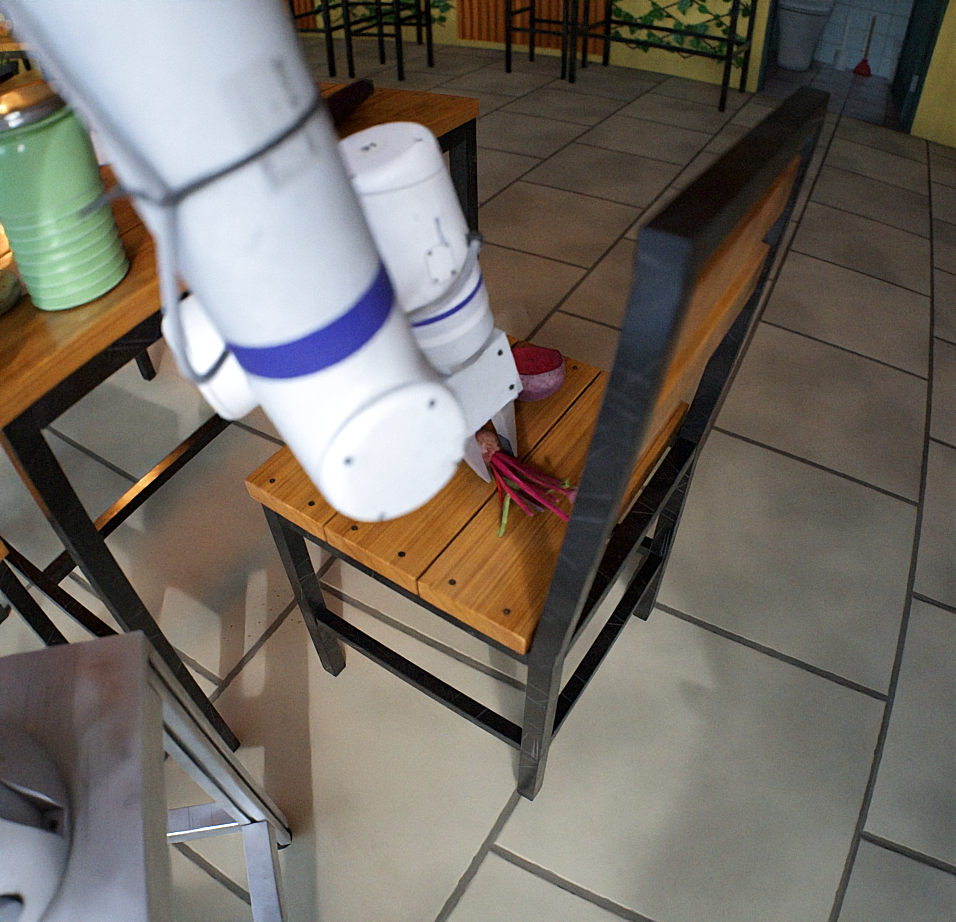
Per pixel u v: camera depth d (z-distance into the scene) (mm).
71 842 419
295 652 1144
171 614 1195
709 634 1150
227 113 242
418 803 963
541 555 717
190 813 814
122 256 604
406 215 487
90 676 516
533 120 2975
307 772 996
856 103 3508
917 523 1302
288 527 820
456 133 954
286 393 363
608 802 957
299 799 965
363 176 464
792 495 1366
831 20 4058
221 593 1228
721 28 3328
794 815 919
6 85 2667
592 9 3585
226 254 288
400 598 1219
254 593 1228
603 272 1981
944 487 1369
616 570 739
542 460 812
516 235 2148
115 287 602
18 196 492
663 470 840
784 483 1390
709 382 804
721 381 793
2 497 1402
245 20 226
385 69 3750
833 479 1394
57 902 388
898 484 1379
